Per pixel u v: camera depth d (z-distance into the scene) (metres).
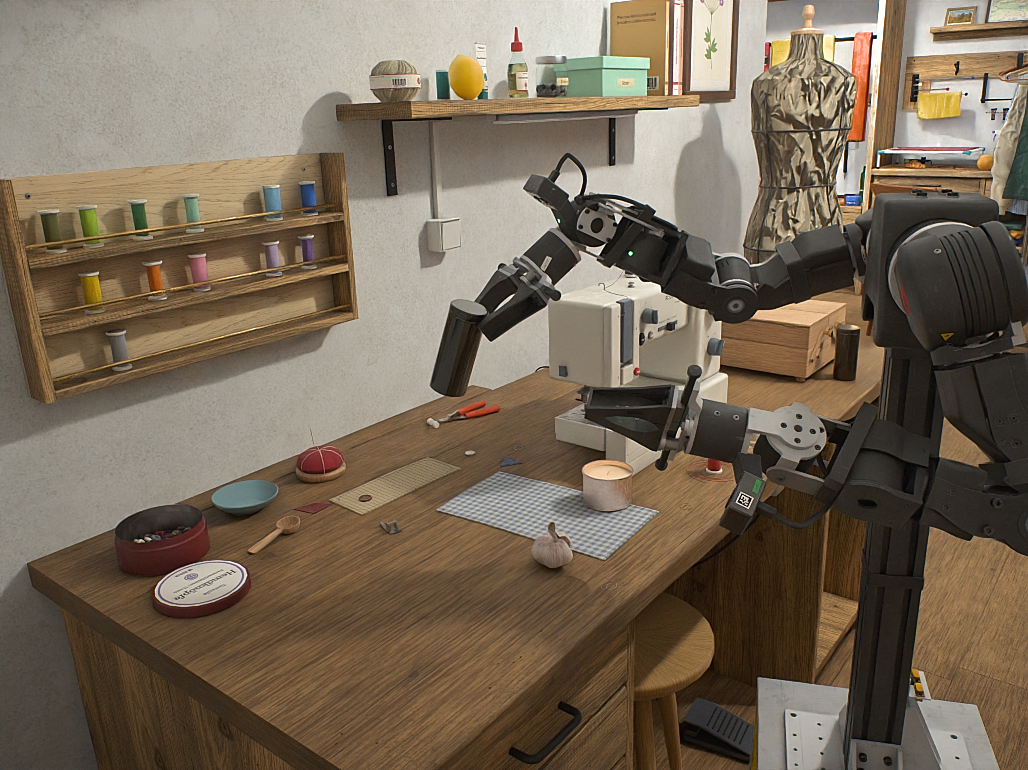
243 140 1.379
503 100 1.581
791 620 1.932
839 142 2.321
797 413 0.803
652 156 2.406
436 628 1.025
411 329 1.757
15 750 1.245
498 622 1.033
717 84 2.630
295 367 1.538
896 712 1.074
